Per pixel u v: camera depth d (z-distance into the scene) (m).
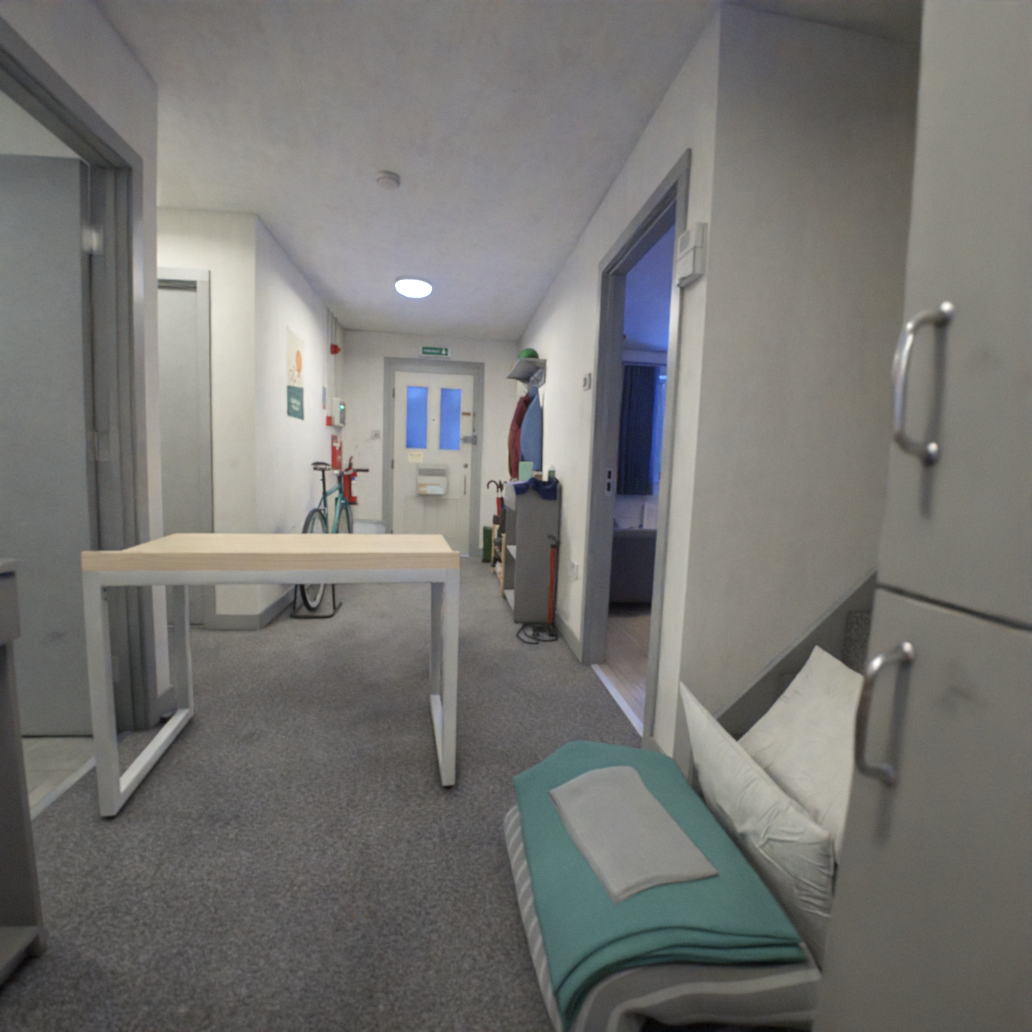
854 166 1.500
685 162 1.588
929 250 0.462
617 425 2.572
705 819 1.152
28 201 1.572
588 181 2.368
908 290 0.485
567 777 1.277
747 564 1.593
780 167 1.471
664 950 0.809
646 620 3.510
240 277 2.805
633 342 5.386
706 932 0.845
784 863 0.978
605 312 2.496
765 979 0.819
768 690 1.620
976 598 0.416
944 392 0.448
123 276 1.681
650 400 5.678
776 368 1.536
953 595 0.436
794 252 1.504
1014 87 0.383
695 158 1.553
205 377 2.824
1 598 0.872
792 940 0.853
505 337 5.389
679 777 1.323
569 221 2.772
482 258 3.326
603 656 2.697
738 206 1.467
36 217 1.580
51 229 1.590
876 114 1.492
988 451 0.409
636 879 0.926
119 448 1.729
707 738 1.282
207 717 1.970
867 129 1.493
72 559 1.708
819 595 1.640
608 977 0.806
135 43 1.588
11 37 1.142
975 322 0.420
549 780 1.311
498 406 5.583
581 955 0.831
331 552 1.437
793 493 1.588
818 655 1.430
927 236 0.464
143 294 1.755
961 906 0.414
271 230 2.987
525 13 1.466
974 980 0.398
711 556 1.574
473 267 3.486
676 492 1.655
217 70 1.714
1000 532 0.398
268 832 1.373
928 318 0.441
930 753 0.451
